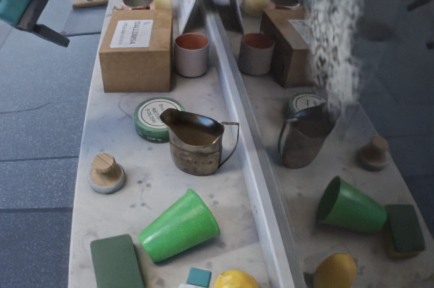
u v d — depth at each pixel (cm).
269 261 50.5
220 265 52.8
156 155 67.2
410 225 153.3
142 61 73.6
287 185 57.3
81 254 52.0
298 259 48.2
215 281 50.9
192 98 79.2
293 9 161.2
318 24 168.8
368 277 134.8
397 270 136.8
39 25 38.4
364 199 163.4
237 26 164.7
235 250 54.7
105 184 59.2
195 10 109.9
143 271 51.1
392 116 169.2
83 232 54.7
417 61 144.4
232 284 44.1
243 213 59.6
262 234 53.8
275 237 50.6
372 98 186.8
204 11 100.3
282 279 46.0
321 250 143.7
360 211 158.4
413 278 133.7
